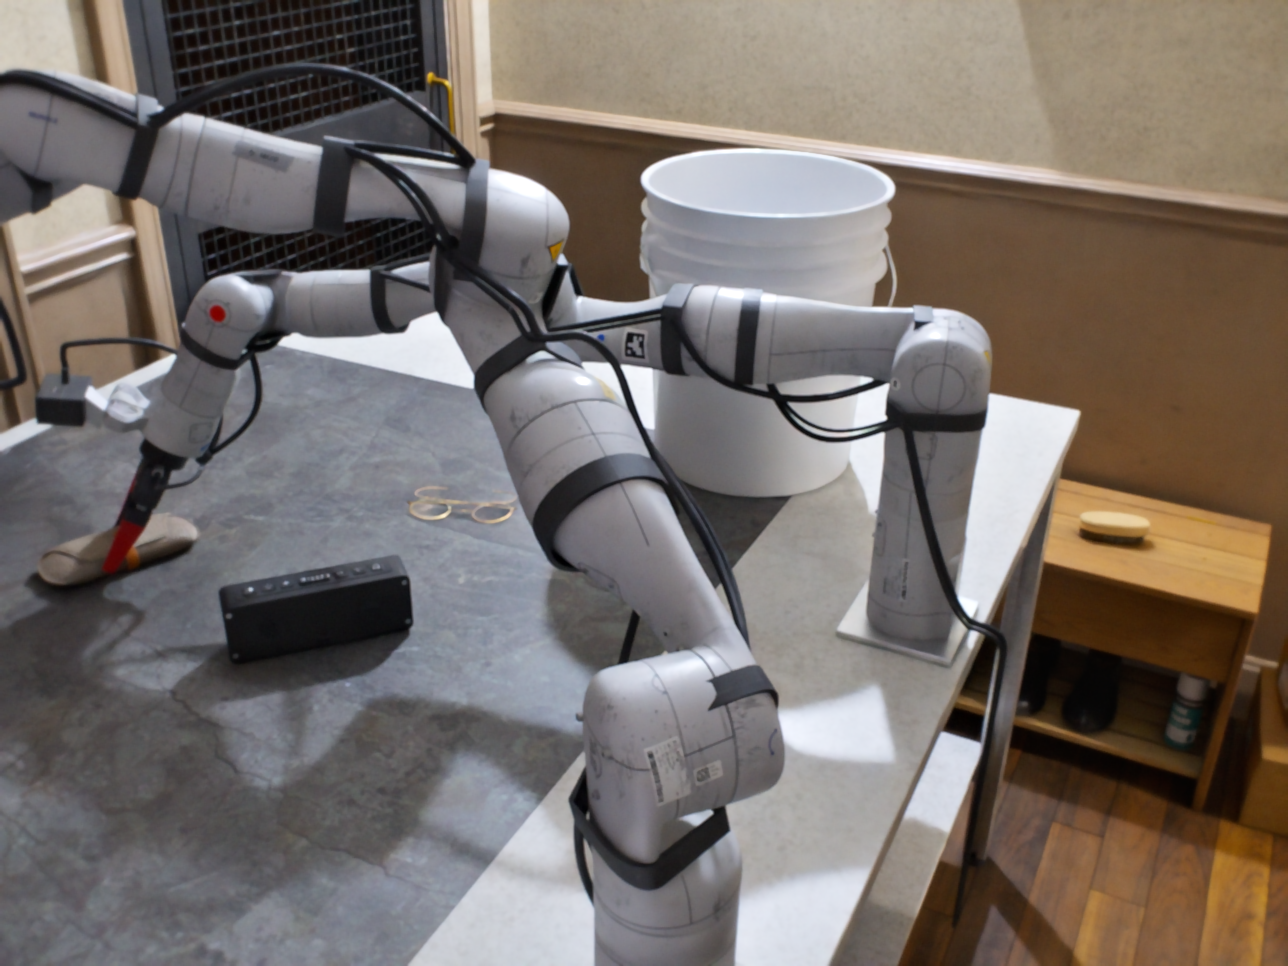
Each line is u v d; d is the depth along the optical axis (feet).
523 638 4.355
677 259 4.889
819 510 5.175
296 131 7.492
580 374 2.828
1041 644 8.652
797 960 3.164
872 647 4.341
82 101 2.707
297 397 6.065
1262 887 7.192
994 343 8.257
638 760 2.254
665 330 4.099
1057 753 8.181
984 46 7.521
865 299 5.031
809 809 3.639
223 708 3.999
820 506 5.204
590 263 9.402
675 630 2.563
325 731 3.908
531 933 3.227
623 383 2.945
